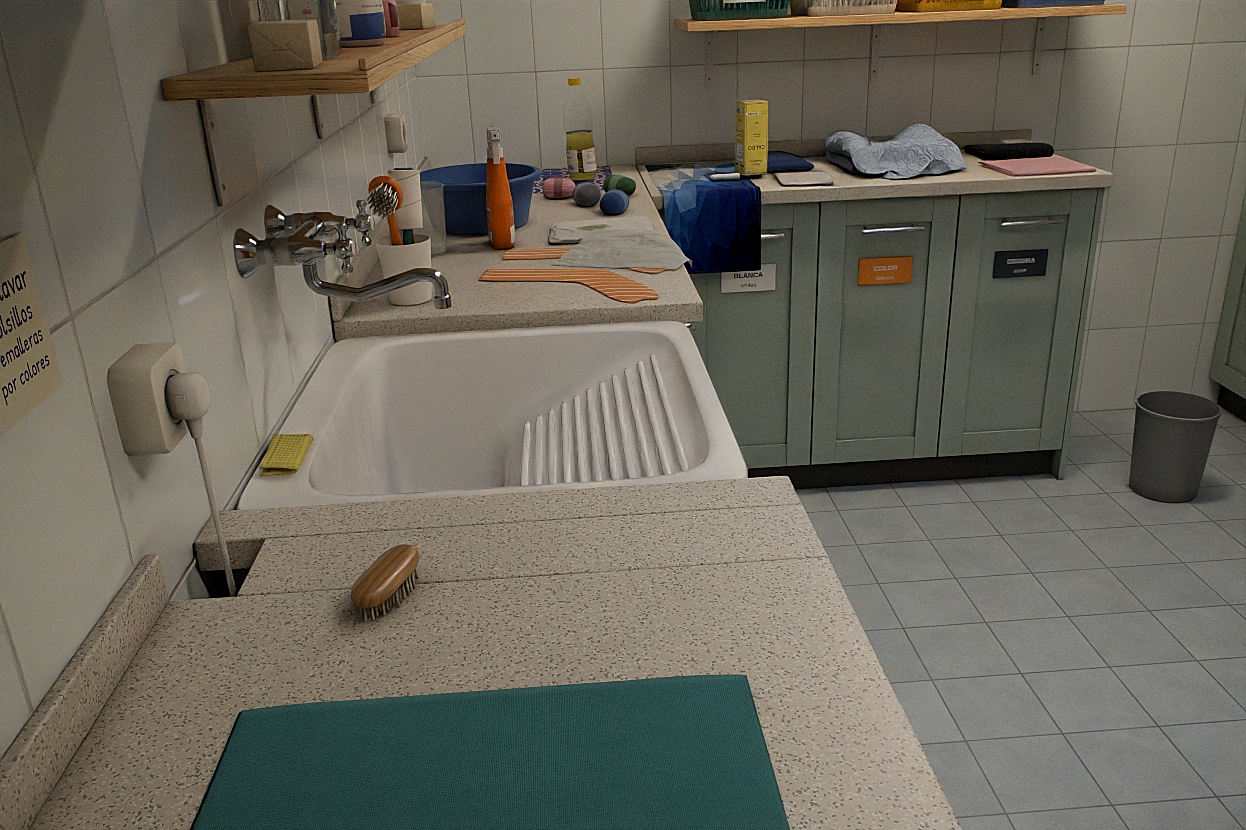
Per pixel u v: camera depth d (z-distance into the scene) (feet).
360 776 2.407
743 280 9.322
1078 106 10.552
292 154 5.163
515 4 9.818
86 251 2.864
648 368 5.455
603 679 2.734
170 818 2.325
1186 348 11.672
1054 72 10.406
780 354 9.633
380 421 5.602
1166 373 11.774
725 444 4.240
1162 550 9.025
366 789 2.367
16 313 2.463
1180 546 9.076
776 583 3.136
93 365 2.865
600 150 10.390
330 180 5.990
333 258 5.947
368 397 5.421
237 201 4.235
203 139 3.870
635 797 2.314
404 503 3.714
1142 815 6.229
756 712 2.580
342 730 2.558
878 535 9.441
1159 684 7.353
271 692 2.733
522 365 5.744
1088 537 9.275
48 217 2.662
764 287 9.361
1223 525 9.386
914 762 2.406
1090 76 10.446
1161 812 6.246
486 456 5.899
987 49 10.276
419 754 2.469
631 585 3.155
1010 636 7.944
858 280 9.399
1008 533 9.391
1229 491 9.982
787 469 10.252
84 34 2.931
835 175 9.463
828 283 9.375
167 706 2.695
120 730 2.612
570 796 2.323
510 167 8.241
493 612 3.046
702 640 2.880
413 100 9.757
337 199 6.149
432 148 10.270
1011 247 9.392
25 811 2.293
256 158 4.539
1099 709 7.129
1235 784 6.436
